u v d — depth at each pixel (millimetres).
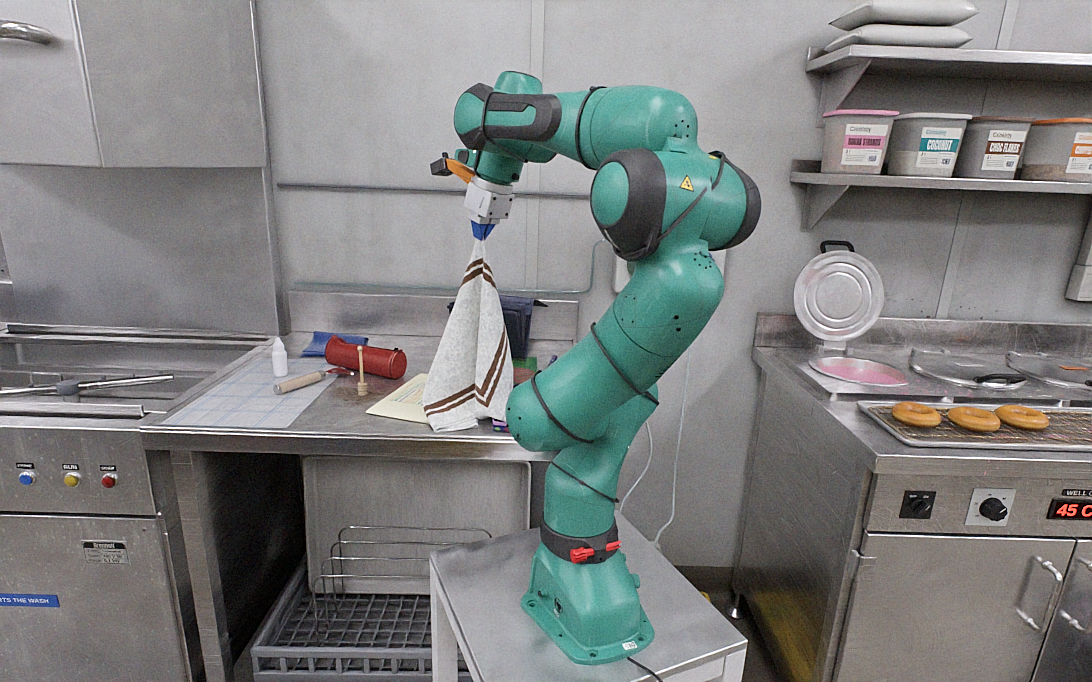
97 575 1237
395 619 1585
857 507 1230
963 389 1440
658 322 701
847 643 1298
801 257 1757
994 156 1509
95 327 1692
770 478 1698
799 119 1648
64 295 1721
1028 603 1271
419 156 1671
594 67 1608
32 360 1736
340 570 1689
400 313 1776
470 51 1595
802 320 1680
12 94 974
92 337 1667
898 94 1631
